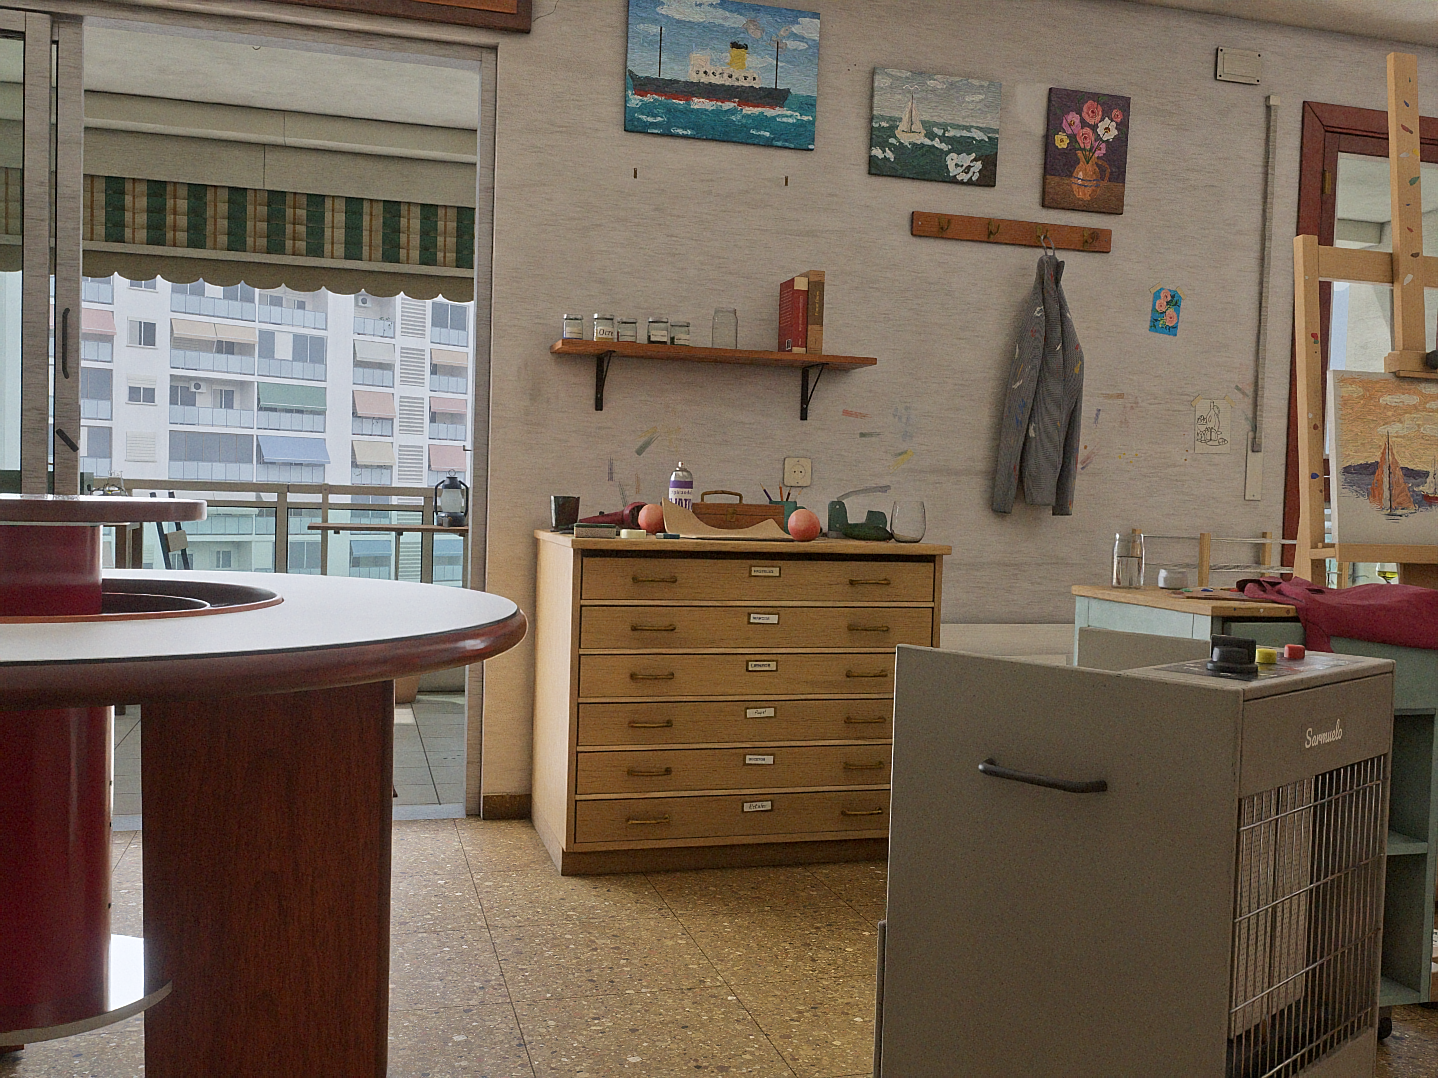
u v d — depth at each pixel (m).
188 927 1.926
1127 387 4.077
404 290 5.826
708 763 3.127
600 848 3.065
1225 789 1.275
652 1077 2.046
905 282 3.859
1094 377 4.044
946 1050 1.517
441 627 1.679
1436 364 2.785
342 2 3.364
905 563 3.241
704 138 3.662
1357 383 2.776
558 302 3.586
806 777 3.197
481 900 2.893
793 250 3.761
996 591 3.988
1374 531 2.764
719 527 3.491
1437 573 2.810
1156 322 4.092
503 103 3.520
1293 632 2.098
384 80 5.020
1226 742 1.274
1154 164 4.065
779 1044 2.182
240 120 5.427
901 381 3.871
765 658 3.153
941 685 1.518
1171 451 4.131
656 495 3.686
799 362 3.633
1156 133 4.062
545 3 3.538
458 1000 2.328
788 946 2.657
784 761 3.179
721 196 3.696
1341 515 2.744
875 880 3.132
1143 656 1.776
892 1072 1.574
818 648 3.189
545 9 3.539
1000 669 1.460
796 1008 2.337
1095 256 4.025
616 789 3.069
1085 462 4.049
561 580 3.164
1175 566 3.928
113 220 5.477
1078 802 1.391
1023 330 3.884
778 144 3.715
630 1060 2.104
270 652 1.421
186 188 5.544
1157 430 4.114
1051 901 1.415
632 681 3.067
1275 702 1.322
